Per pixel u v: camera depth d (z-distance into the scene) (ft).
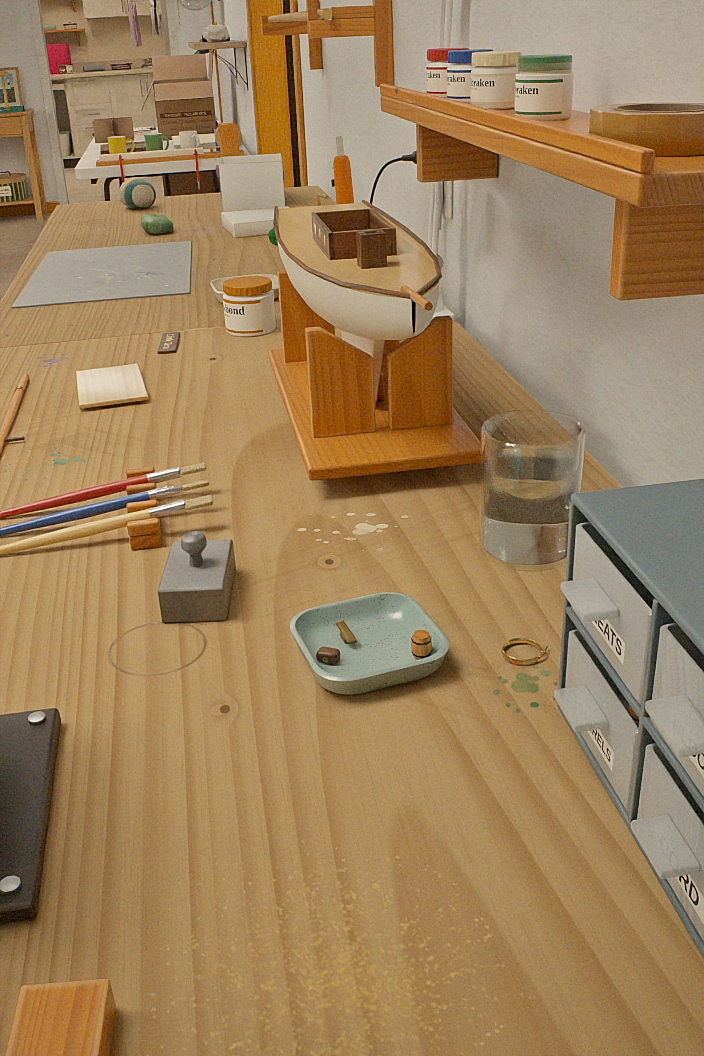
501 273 3.765
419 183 4.862
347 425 2.865
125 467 2.985
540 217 3.284
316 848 1.586
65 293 4.954
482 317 4.081
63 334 4.320
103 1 32.594
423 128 3.535
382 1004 1.326
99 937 1.442
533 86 2.564
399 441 2.818
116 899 1.506
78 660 2.085
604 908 1.453
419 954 1.396
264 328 4.157
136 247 5.909
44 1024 1.248
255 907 1.483
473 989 1.341
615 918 1.436
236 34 15.276
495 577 2.322
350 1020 1.306
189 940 1.433
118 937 1.441
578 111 2.825
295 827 1.630
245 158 6.834
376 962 1.387
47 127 24.833
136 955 1.412
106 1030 1.261
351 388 2.817
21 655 2.110
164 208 7.199
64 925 1.464
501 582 2.300
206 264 5.445
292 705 1.921
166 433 3.218
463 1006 1.318
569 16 2.842
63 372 3.839
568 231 3.060
